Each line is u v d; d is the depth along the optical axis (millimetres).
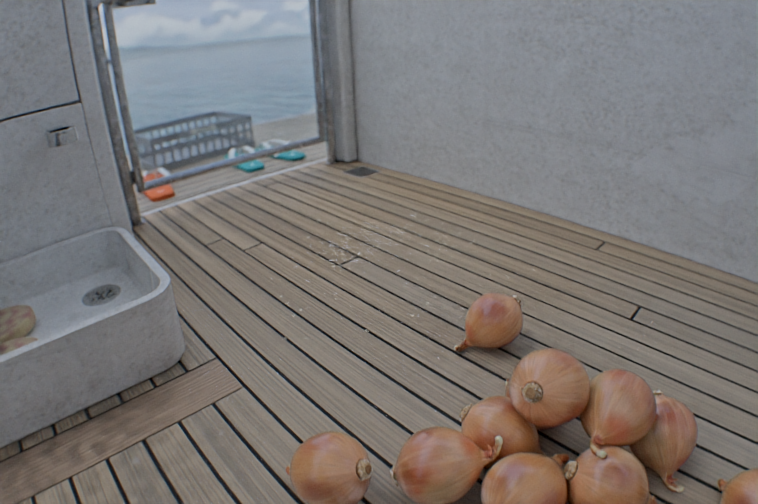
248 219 1100
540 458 383
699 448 442
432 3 1082
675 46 721
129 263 761
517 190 1107
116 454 472
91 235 753
